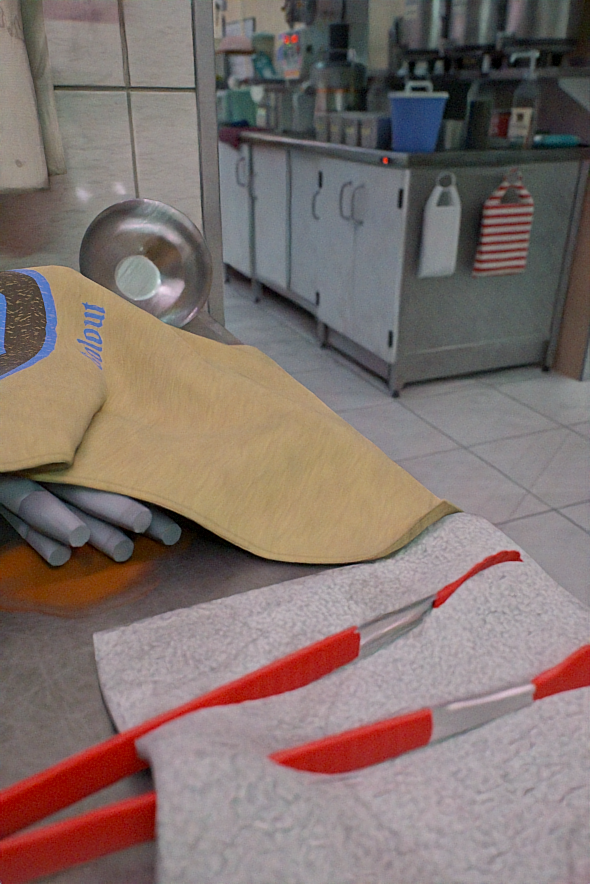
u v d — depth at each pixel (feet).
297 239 10.724
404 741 0.818
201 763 0.708
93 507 1.177
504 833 0.753
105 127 2.371
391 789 0.796
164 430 1.476
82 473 1.196
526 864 0.723
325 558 1.185
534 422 8.134
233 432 1.380
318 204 9.879
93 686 0.952
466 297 8.585
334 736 0.783
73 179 2.396
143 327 1.669
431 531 1.171
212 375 1.546
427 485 6.791
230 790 0.696
